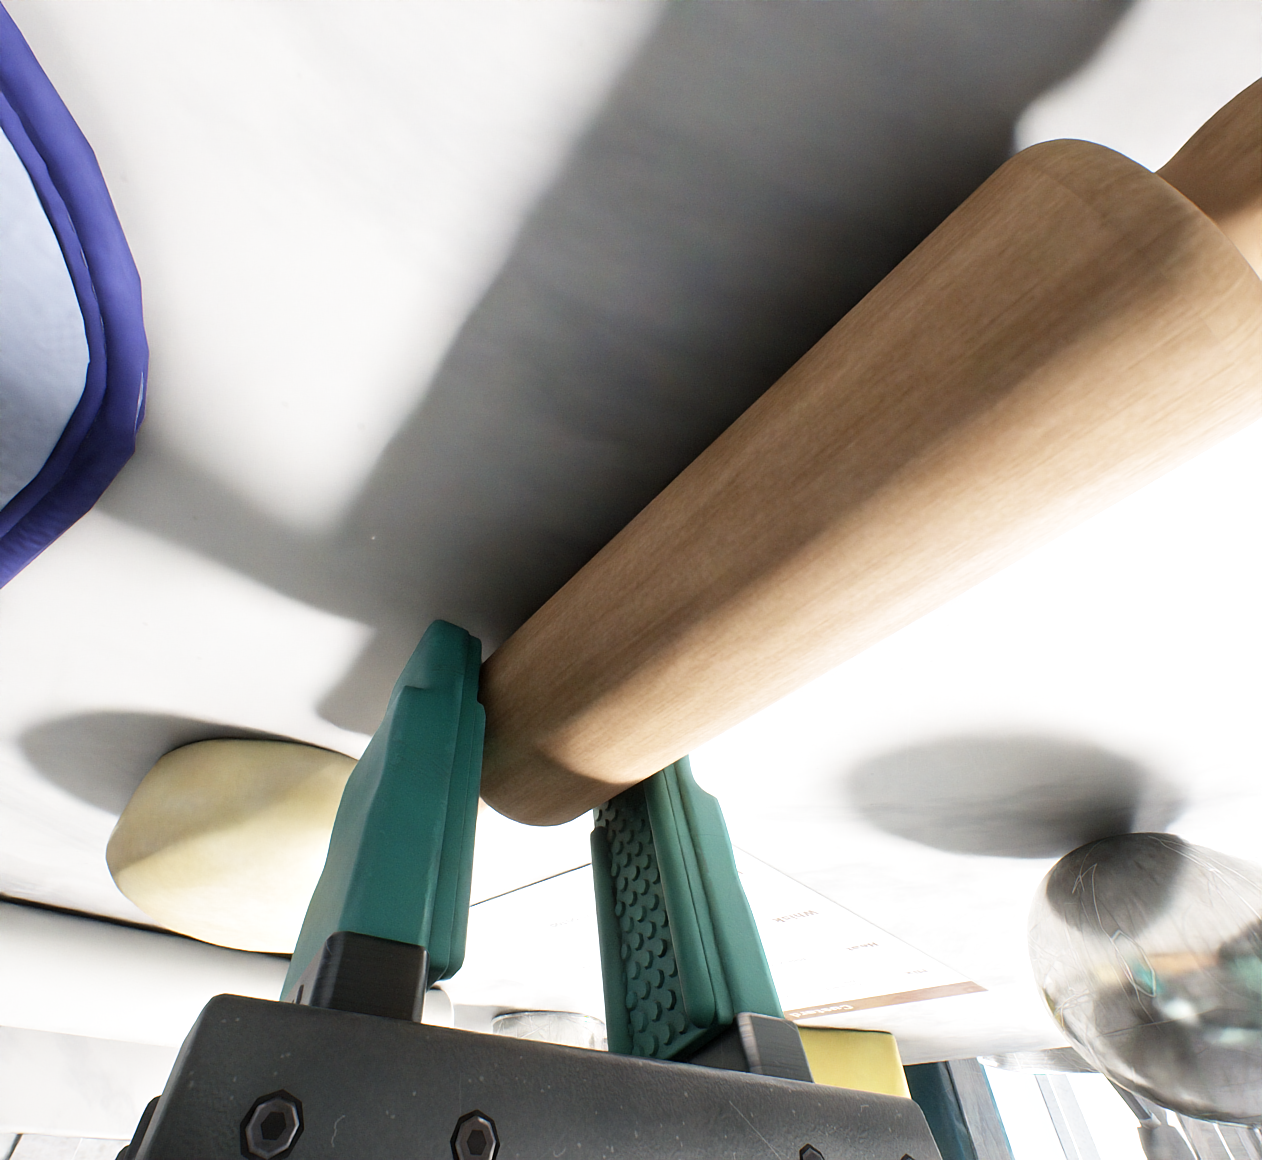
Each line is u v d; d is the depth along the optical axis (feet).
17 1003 0.880
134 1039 0.964
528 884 0.875
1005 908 0.915
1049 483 0.226
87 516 0.418
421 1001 0.232
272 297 0.316
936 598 0.274
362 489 0.399
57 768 0.661
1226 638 0.489
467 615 0.482
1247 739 0.589
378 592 0.466
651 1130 0.214
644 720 0.341
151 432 0.372
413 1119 0.180
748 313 0.318
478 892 0.900
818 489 0.256
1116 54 0.246
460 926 0.269
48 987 0.898
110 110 0.263
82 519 0.420
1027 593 0.457
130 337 0.308
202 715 0.586
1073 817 0.707
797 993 1.269
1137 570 0.439
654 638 0.316
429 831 0.290
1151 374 0.199
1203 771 0.632
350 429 0.369
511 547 0.432
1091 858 0.675
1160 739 0.591
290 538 0.429
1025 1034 1.525
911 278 0.241
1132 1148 5.746
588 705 0.350
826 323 0.321
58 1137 1.298
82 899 0.944
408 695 0.351
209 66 0.252
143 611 0.484
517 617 0.483
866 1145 0.256
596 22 0.241
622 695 0.337
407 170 0.276
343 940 0.232
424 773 0.315
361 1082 0.180
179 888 0.563
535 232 0.293
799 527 0.263
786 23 0.241
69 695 0.566
